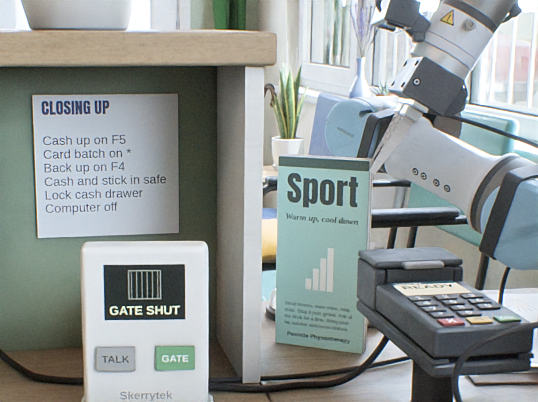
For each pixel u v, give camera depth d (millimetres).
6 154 1016
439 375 743
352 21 3379
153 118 1032
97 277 844
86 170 1032
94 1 958
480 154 1030
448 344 738
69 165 1027
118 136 1030
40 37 847
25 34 845
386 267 860
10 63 848
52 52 852
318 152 3252
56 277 1055
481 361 749
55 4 957
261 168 921
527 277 2140
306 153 3867
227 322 1033
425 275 867
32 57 850
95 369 863
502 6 960
